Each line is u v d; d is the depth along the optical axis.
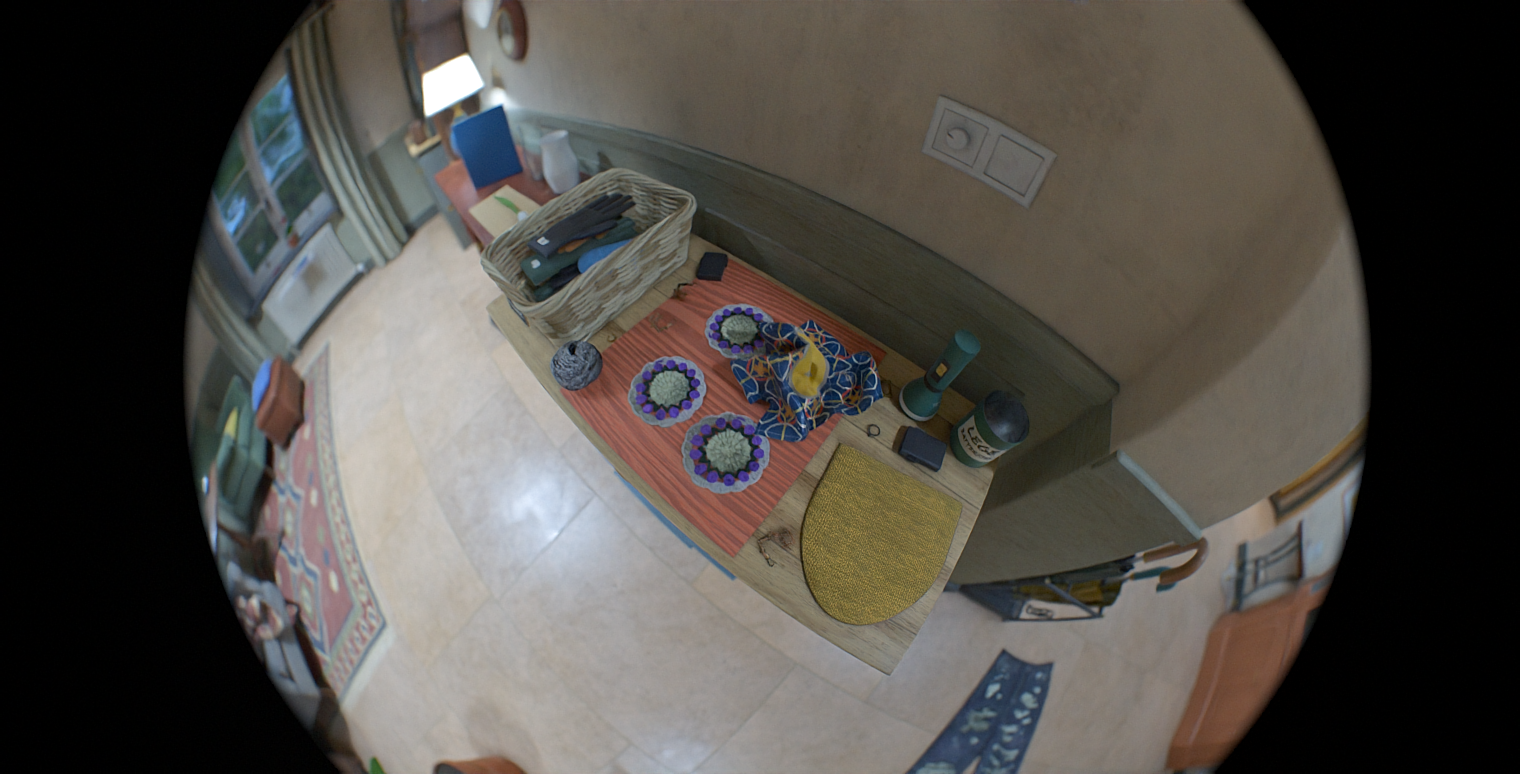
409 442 1.086
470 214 0.745
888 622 0.374
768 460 0.480
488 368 1.356
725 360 0.569
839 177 0.477
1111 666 0.747
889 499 0.459
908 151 0.386
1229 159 0.101
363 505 0.850
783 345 0.509
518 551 0.968
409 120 1.332
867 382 0.515
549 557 0.982
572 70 0.603
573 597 0.923
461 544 0.924
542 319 0.469
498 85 0.845
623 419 0.497
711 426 0.505
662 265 0.634
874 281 0.573
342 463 0.907
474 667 0.670
